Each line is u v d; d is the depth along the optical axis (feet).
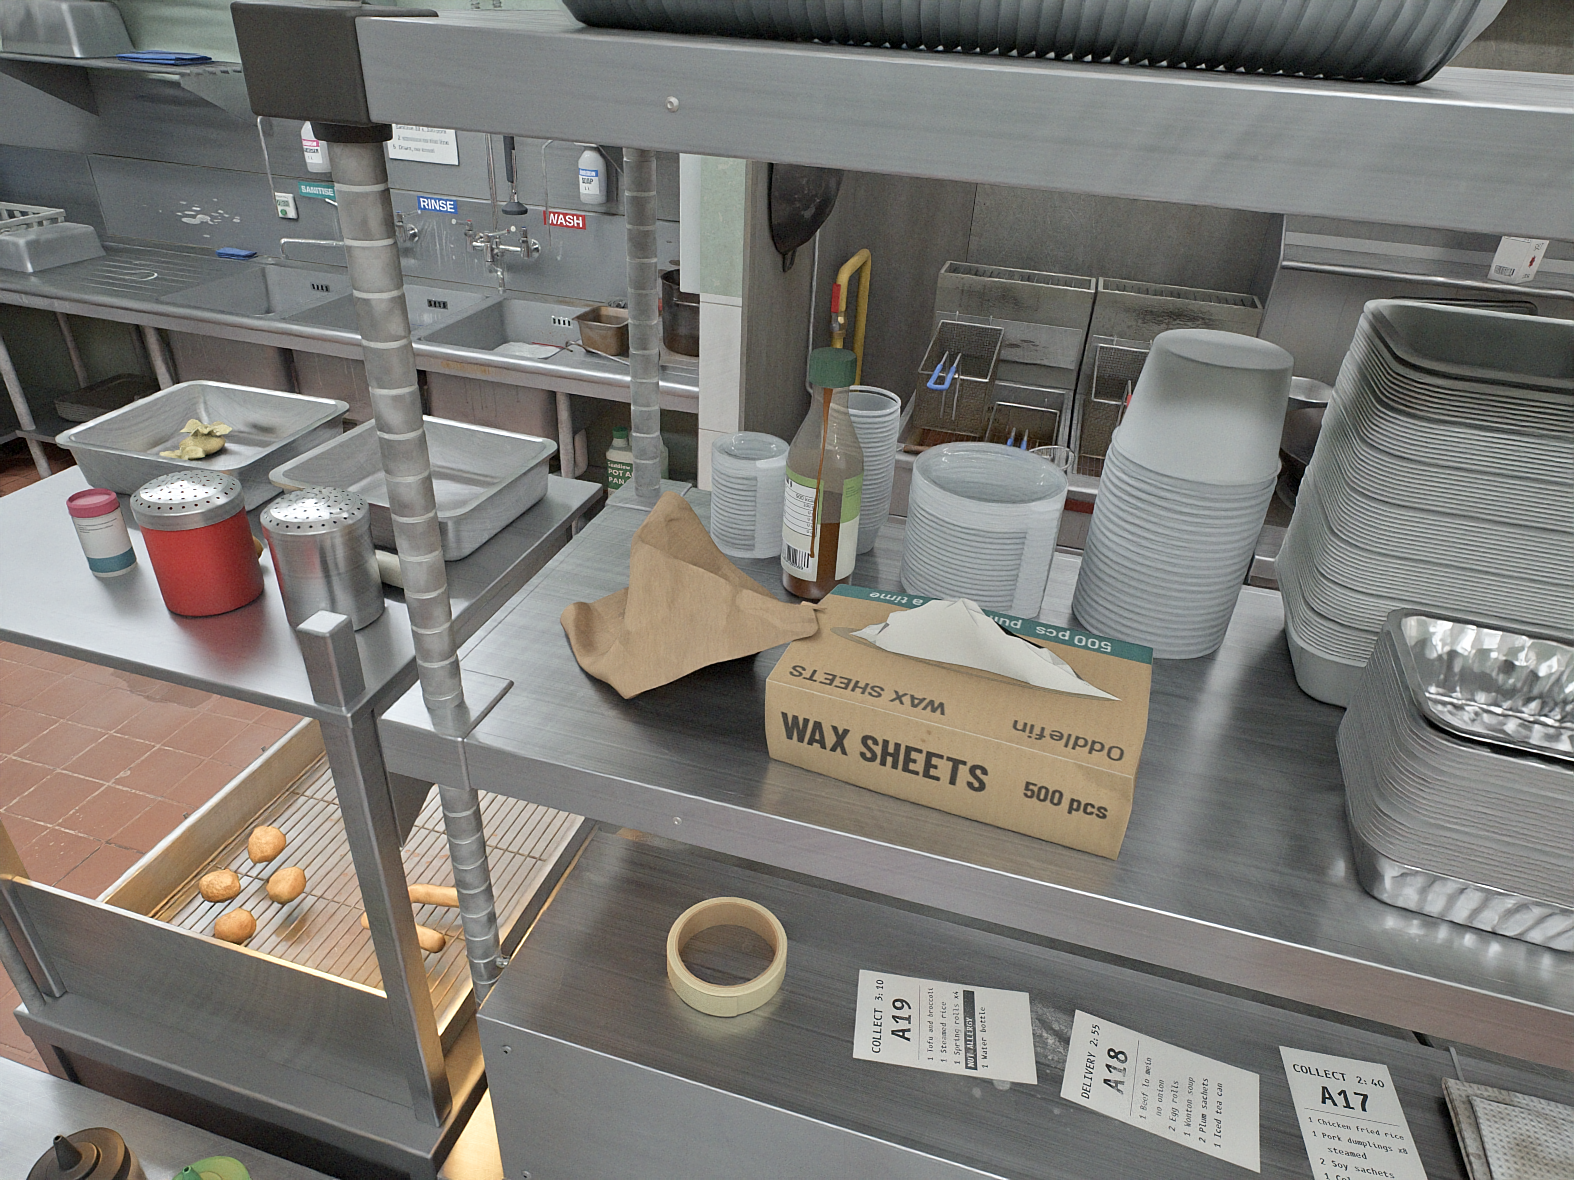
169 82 11.232
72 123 11.853
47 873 7.355
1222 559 2.281
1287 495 7.958
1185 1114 2.240
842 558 2.499
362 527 2.288
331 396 10.121
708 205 6.838
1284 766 2.085
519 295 11.011
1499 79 1.648
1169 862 1.832
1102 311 8.482
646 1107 2.342
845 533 2.464
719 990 2.364
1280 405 2.145
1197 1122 2.225
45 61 10.238
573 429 10.060
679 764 1.990
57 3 10.101
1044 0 1.265
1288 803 1.987
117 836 7.700
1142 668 2.010
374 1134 2.919
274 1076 3.054
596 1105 2.400
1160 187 1.185
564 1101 2.433
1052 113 1.179
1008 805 1.853
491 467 3.082
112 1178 2.440
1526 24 7.720
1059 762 1.771
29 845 7.575
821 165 1.282
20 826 7.734
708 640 2.068
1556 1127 2.187
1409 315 2.213
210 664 2.232
